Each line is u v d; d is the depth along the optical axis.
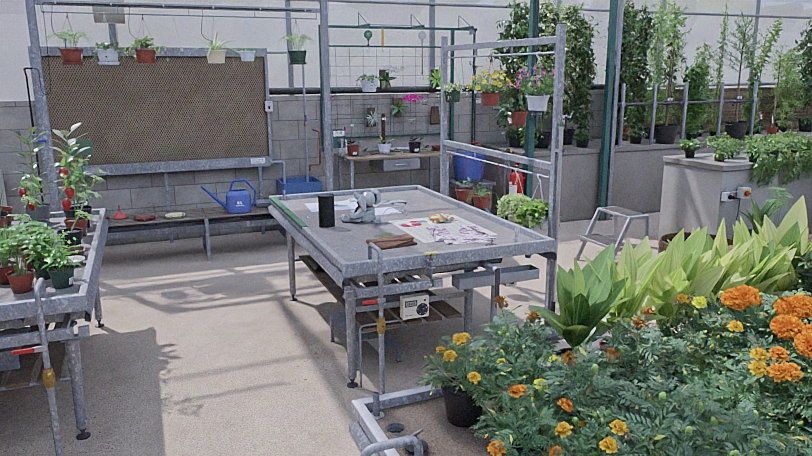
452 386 1.965
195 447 2.930
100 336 4.167
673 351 1.945
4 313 2.593
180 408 3.270
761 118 8.769
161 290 5.040
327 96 6.114
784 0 9.122
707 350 2.005
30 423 3.137
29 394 3.420
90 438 3.006
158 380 3.569
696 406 1.578
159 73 6.106
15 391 3.453
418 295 3.471
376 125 7.122
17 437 3.017
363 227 3.972
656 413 1.525
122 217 5.668
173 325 4.342
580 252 5.783
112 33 6.042
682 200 5.927
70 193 3.676
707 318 2.077
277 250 6.152
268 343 4.048
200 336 4.160
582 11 7.298
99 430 3.073
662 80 8.137
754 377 1.680
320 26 6.011
